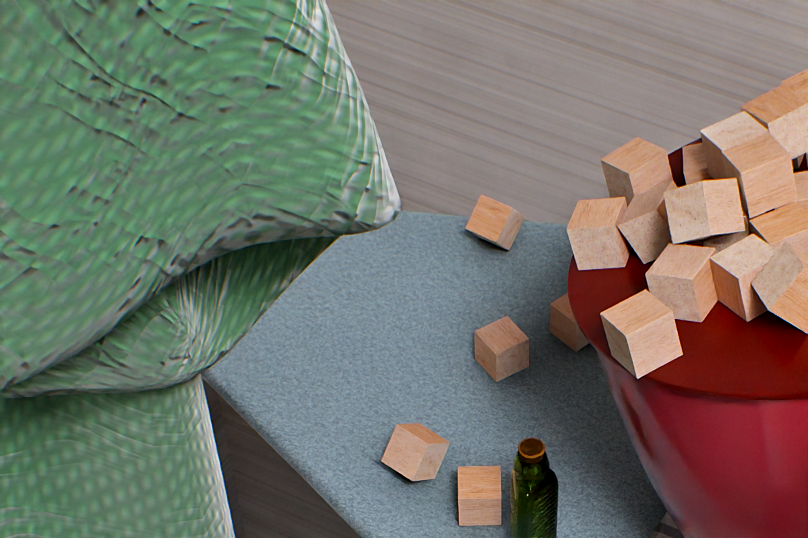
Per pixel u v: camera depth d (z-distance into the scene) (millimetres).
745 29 1136
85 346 429
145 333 447
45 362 431
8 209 393
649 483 1027
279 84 379
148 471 521
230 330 478
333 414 1056
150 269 415
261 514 1895
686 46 1169
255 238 416
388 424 1052
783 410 763
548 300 1123
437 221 1169
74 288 412
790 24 1117
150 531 547
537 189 1333
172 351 455
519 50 1243
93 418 506
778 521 826
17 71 366
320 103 390
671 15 1157
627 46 1193
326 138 398
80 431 513
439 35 1270
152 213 400
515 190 1345
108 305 420
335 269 1137
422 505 1012
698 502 848
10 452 520
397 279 1132
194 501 536
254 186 401
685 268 792
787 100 830
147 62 364
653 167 873
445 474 1027
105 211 396
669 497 876
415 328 1104
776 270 768
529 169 1322
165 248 411
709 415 783
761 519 830
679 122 1218
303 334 1098
